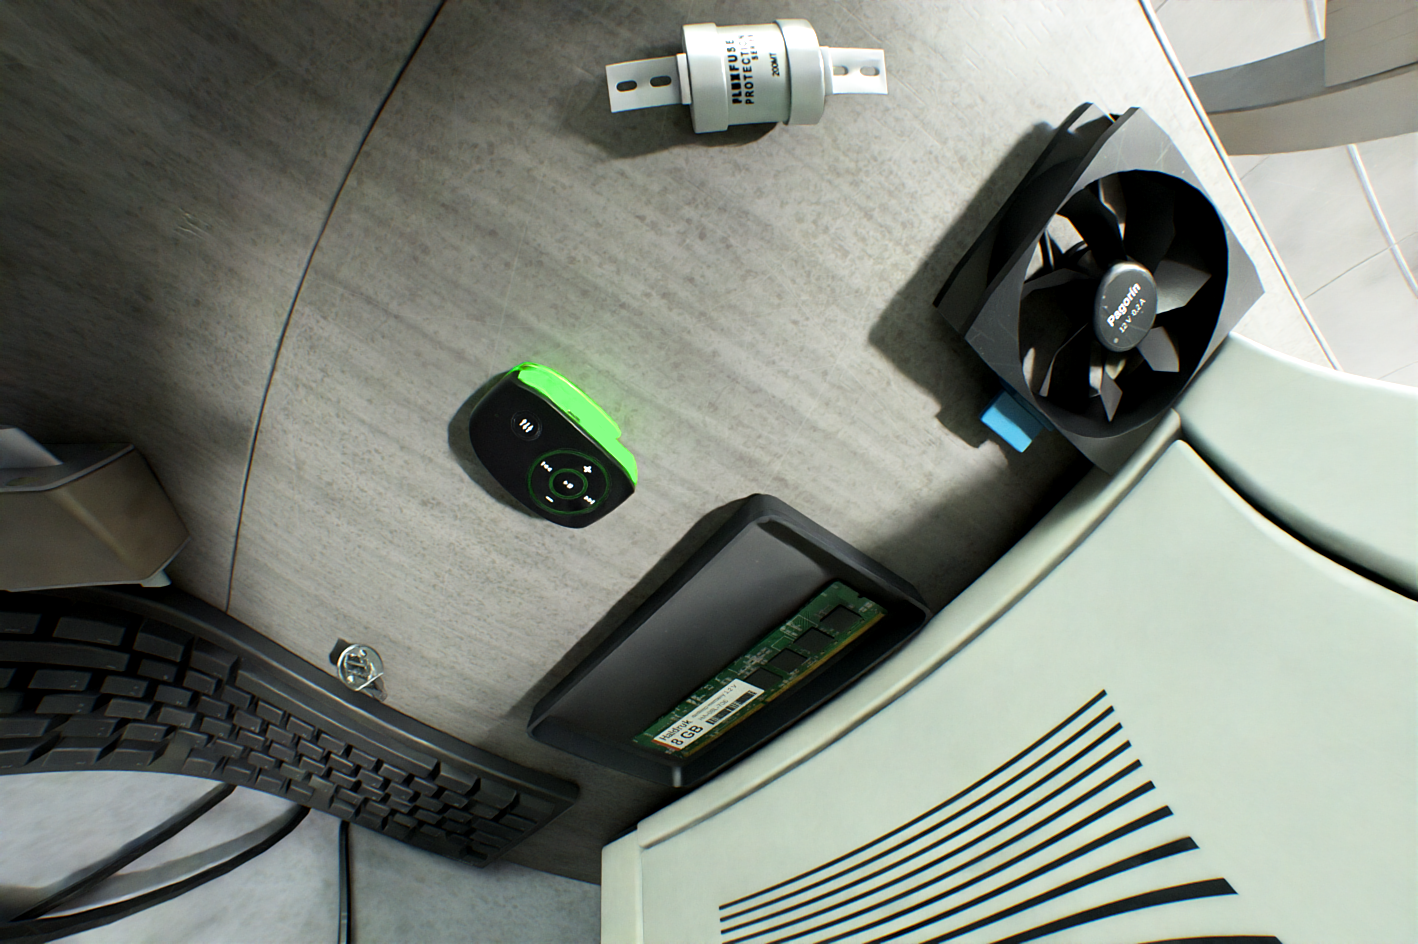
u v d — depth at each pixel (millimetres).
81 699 234
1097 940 125
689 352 189
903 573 245
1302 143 298
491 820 312
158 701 246
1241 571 138
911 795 204
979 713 202
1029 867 147
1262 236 172
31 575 183
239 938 283
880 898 183
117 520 180
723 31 121
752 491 218
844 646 262
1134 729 145
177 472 197
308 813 328
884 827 205
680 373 192
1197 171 158
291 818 319
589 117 149
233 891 291
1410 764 107
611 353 187
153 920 276
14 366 170
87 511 172
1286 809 113
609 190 161
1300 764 114
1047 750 168
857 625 250
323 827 336
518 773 303
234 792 317
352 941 304
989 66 142
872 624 251
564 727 282
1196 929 115
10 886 269
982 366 197
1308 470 135
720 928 233
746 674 262
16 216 146
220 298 162
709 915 244
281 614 243
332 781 286
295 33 125
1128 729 146
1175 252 163
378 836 357
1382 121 273
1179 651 144
